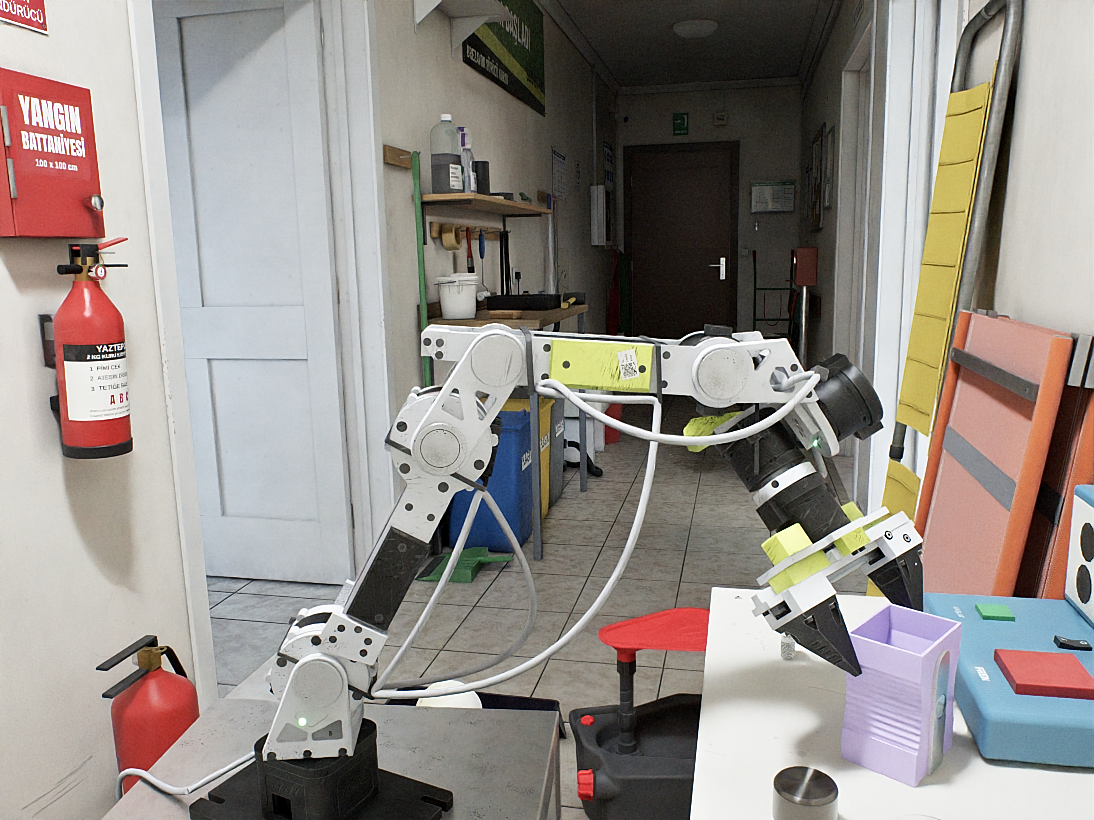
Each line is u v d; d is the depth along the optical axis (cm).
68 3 152.8
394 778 81.4
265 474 306.9
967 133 189.6
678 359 70.3
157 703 154.3
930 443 176.8
